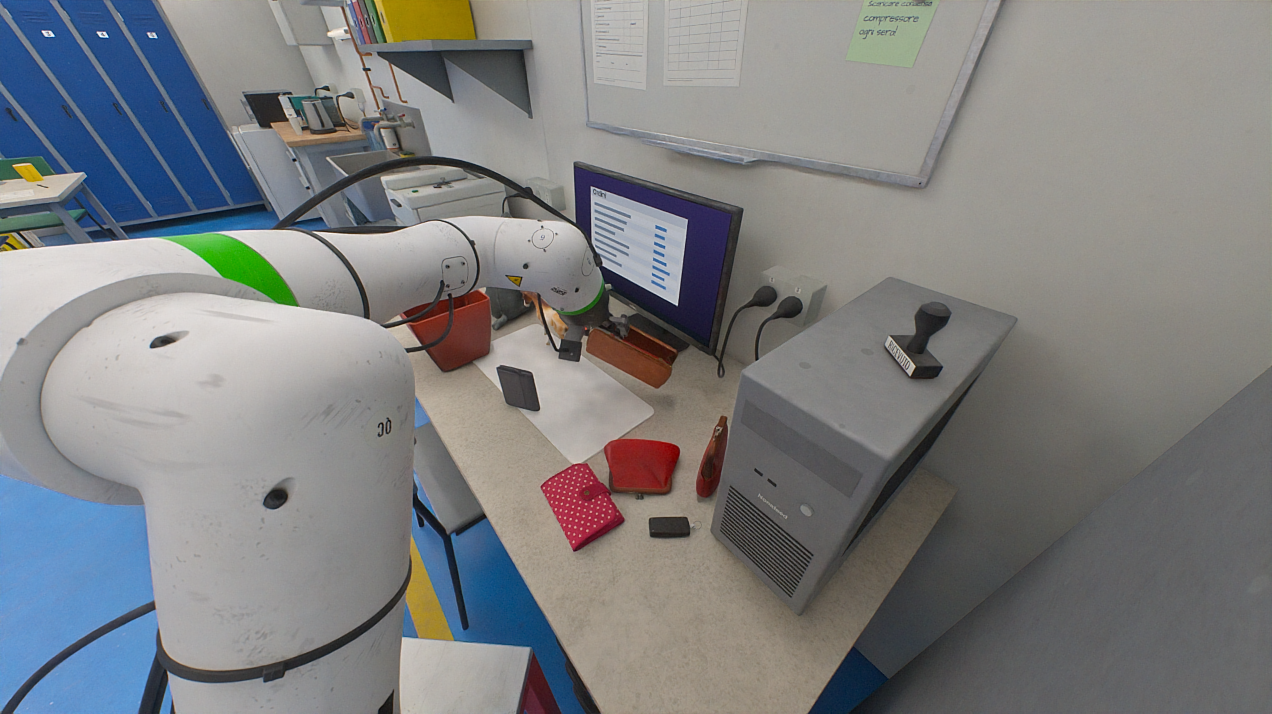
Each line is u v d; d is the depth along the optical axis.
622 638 0.566
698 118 0.866
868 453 0.376
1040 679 0.252
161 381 0.160
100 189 3.778
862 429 0.389
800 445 0.437
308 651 0.187
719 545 0.670
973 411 0.689
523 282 0.580
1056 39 0.469
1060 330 0.564
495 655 0.583
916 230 0.648
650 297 0.989
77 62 3.411
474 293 1.072
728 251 0.763
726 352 1.104
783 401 0.432
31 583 1.369
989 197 0.566
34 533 1.511
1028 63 0.492
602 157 1.184
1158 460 0.307
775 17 0.675
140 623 1.265
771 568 0.577
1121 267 0.499
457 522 1.019
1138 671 0.185
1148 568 0.229
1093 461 0.594
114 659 1.192
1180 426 0.515
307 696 0.192
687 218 0.811
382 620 0.217
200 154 4.055
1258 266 0.428
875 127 0.627
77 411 0.167
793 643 0.559
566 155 1.323
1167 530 0.237
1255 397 0.248
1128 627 0.211
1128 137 0.458
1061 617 0.280
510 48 1.197
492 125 1.645
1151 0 0.415
